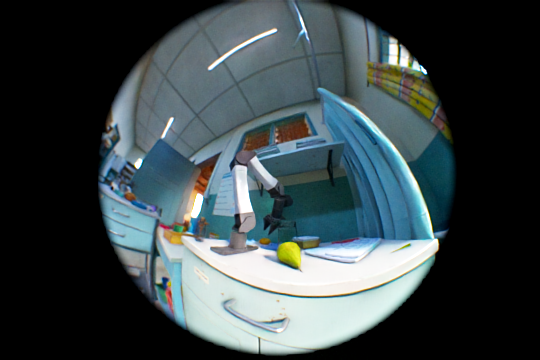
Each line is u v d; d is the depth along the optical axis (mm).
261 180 488
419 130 222
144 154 2004
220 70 885
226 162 1223
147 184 748
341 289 63
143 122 1058
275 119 1373
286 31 454
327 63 796
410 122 288
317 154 542
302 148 526
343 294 61
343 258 138
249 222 312
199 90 1081
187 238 224
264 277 111
